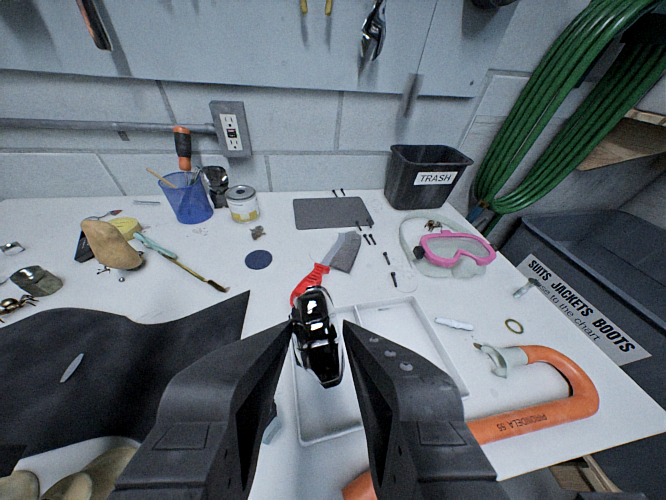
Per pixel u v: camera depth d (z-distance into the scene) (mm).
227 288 421
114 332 343
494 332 396
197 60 441
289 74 482
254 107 527
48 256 446
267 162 626
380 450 82
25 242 468
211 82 468
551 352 350
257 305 400
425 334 379
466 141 688
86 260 446
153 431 56
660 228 959
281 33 435
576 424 306
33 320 347
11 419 264
